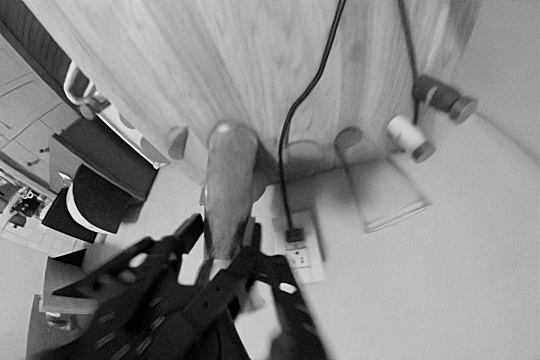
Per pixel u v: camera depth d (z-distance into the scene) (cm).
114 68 9.8
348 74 11.8
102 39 6.8
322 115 16.9
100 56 8.1
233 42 10.1
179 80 12.8
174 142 18.1
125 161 45.3
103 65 9.0
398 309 8.7
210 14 7.7
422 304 7.1
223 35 9.5
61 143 21.4
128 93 12.8
